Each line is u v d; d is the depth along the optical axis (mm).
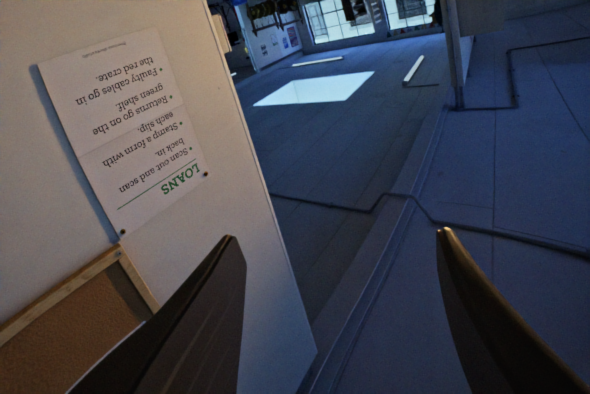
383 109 3281
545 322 955
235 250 72
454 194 1630
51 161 378
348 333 1097
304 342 812
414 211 1646
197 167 549
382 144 2558
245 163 639
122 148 451
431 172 1918
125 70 456
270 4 7532
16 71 348
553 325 946
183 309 53
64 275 378
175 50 524
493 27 2190
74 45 403
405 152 2291
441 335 984
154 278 480
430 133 2117
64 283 367
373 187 2033
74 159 401
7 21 339
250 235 646
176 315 52
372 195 1954
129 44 461
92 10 420
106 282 411
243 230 632
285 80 6546
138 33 472
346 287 1176
